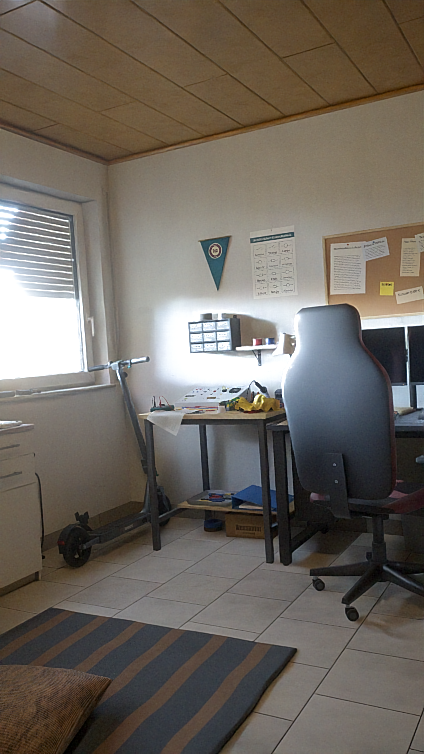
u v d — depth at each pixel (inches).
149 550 148.97
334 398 101.20
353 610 104.29
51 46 110.97
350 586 119.45
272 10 103.69
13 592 127.42
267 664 91.11
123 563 140.86
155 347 176.75
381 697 81.86
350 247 148.69
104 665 94.36
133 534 163.03
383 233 144.94
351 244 148.53
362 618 105.41
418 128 140.03
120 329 181.92
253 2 100.91
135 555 145.93
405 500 102.66
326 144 149.93
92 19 102.94
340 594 115.98
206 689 85.91
